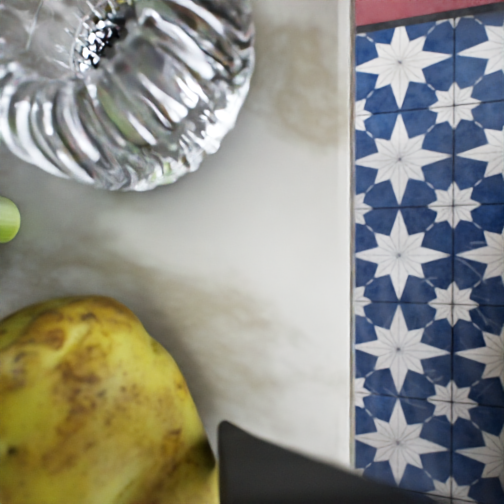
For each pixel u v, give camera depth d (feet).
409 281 2.493
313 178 0.303
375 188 2.542
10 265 0.397
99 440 0.215
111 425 0.222
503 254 2.333
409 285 2.494
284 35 0.308
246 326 0.323
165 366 0.285
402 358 2.516
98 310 0.273
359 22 2.534
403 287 2.505
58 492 0.201
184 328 0.340
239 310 0.324
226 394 0.329
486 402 2.377
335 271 0.300
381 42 2.512
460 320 2.410
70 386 0.217
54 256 0.380
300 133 0.306
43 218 0.383
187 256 0.337
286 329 0.313
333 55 0.297
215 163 0.328
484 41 2.338
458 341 2.416
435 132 2.429
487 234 2.356
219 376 0.331
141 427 0.237
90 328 0.251
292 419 0.313
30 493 0.199
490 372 2.367
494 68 2.326
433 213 2.442
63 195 0.375
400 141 2.491
